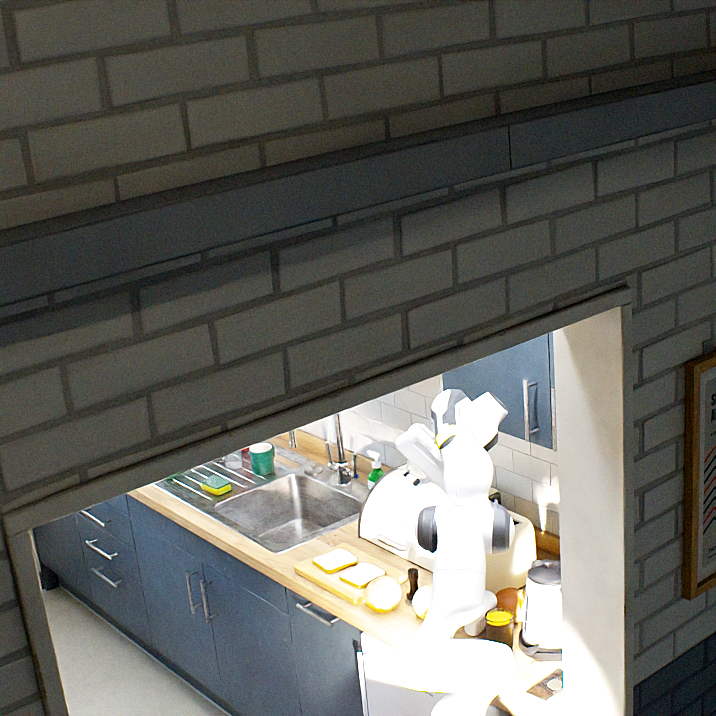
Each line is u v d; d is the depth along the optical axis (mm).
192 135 1630
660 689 2626
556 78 2035
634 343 2305
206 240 1588
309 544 3916
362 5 1755
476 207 1978
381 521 3838
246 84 1668
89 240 1484
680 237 2326
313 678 3871
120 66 1543
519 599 3346
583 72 2073
